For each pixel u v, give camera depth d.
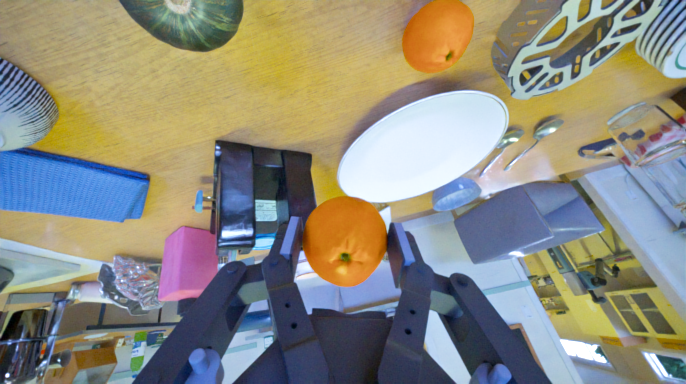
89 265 0.561
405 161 0.429
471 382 0.092
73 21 0.182
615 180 2.733
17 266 0.464
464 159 0.447
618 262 4.372
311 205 0.320
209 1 0.141
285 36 0.220
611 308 4.357
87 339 1.628
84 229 0.429
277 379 0.079
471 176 0.555
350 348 0.088
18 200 0.320
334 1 0.204
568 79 0.279
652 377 4.350
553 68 0.260
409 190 0.509
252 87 0.257
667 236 2.429
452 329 0.116
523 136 0.449
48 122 0.226
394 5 0.215
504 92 0.338
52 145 0.270
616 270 3.909
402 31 0.237
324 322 0.096
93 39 0.194
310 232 0.151
